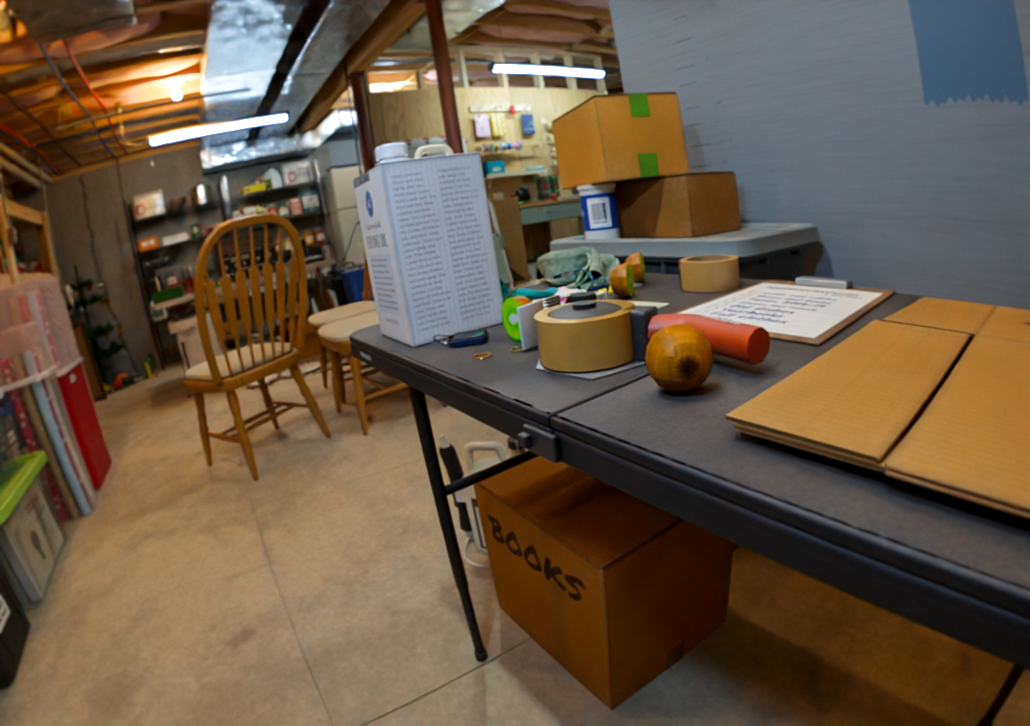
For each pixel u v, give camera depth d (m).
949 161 0.785
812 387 0.339
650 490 0.338
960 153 0.758
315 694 0.935
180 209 4.654
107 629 1.118
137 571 1.401
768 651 0.876
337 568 1.379
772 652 0.871
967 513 0.197
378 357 0.766
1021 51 0.569
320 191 5.343
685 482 0.309
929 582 0.182
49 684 0.887
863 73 0.870
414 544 1.459
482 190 0.720
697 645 0.941
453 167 0.691
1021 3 0.526
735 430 0.339
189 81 3.376
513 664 0.982
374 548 1.460
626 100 1.055
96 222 4.400
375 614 1.180
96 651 1.028
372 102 3.640
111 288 4.631
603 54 5.113
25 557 1.219
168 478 2.114
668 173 1.122
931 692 0.650
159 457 2.389
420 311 0.709
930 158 0.818
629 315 0.496
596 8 3.532
